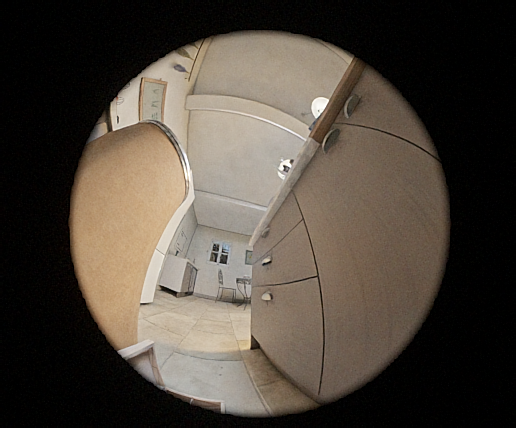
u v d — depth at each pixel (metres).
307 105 0.800
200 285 2.327
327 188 0.214
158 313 0.383
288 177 0.372
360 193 0.123
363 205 0.117
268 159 1.756
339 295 0.119
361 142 0.098
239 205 2.550
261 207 2.738
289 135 1.328
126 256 0.093
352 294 0.096
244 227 3.643
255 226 3.587
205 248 3.100
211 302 1.837
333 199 0.192
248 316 1.152
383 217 0.077
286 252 0.349
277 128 1.241
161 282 1.195
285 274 0.316
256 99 0.809
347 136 0.131
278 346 0.179
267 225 0.618
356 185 0.131
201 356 0.163
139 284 0.127
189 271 1.853
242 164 1.842
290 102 0.813
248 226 3.591
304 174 0.326
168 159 0.213
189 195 1.336
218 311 1.206
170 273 1.410
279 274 0.352
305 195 0.307
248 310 1.572
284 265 0.338
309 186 0.291
